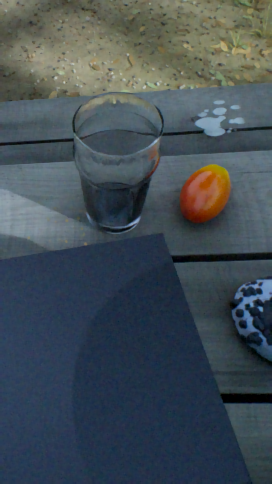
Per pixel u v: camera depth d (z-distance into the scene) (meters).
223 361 0.510
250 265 0.565
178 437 0.325
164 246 0.404
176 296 0.379
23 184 0.672
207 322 0.535
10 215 0.646
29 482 0.321
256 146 1.028
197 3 2.010
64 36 1.999
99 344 0.366
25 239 0.622
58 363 0.362
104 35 1.963
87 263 0.404
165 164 0.661
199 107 1.108
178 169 0.654
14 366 0.364
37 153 1.092
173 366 0.350
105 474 0.318
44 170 0.681
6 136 1.132
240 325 0.506
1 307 0.392
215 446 0.319
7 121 1.158
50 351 0.367
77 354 0.363
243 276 0.559
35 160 1.081
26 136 1.124
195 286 0.559
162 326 0.367
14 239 0.624
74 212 0.636
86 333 0.372
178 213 0.616
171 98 1.134
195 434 0.324
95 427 0.334
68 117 1.141
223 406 0.332
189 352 0.354
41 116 1.154
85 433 0.333
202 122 1.081
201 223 0.604
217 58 1.816
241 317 0.509
